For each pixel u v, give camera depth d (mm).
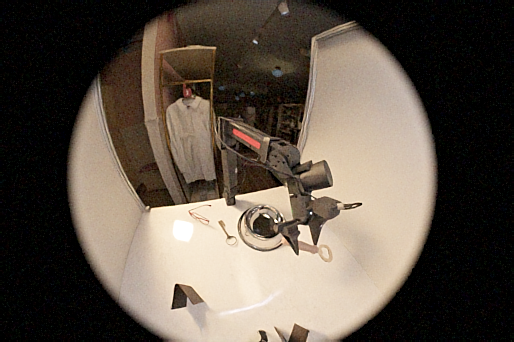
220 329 114
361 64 150
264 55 1394
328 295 189
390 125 154
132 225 307
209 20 439
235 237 413
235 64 1856
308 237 424
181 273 247
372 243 224
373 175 248
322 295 195
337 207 146
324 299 180
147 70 353
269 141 242
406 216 118
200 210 525
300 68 1680
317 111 441
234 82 3409
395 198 164
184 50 396
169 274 228
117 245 177
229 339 90
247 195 663
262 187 1987
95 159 142
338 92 299
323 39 206
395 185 166
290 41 839
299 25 478
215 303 187
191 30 534
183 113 759
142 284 151
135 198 361
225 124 319
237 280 268
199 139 965
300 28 524
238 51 1274
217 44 989
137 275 167
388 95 122
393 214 165
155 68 388
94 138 127
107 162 204
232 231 445
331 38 176
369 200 265
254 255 358
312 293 211
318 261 318
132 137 1202
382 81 118
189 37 657
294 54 1179
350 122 299
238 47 1137
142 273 184
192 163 1099
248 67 2037
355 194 327
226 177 467
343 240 367
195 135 914
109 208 193
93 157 132
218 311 165
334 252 339
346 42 139
